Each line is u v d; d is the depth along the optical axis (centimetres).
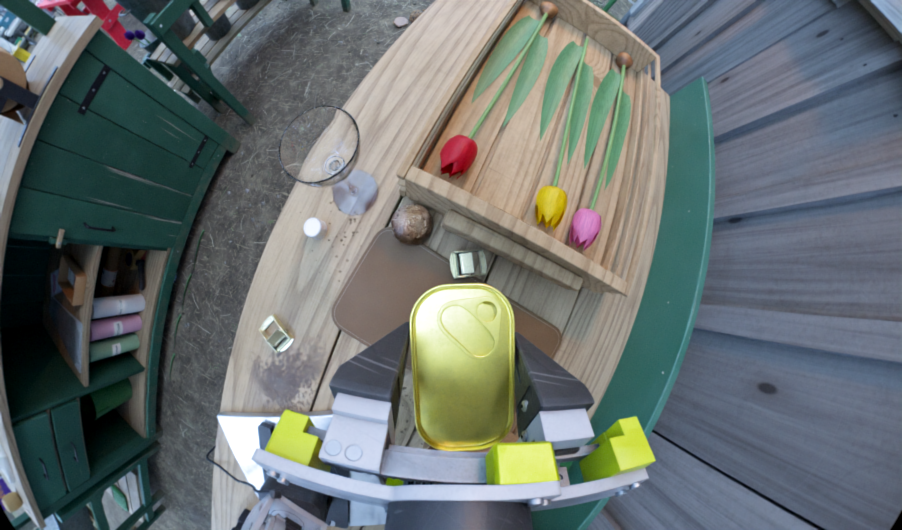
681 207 32.2
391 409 8.9
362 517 24.1
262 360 25.3
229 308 94.0
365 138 29.0
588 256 32.1
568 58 33.1
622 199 33.0
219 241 94.7
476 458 7.7
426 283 28.9
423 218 26.6
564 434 7.9
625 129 34.4
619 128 34.5
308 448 7.3
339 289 27.6
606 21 30.8
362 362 10.2
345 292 27.3
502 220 23.8
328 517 22.4
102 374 42.8
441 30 31.7
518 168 31.0
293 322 26.4
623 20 118.2
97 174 31.7
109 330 48.9
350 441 7.3
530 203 31.3
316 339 26.8
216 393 88.5
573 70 33.0
